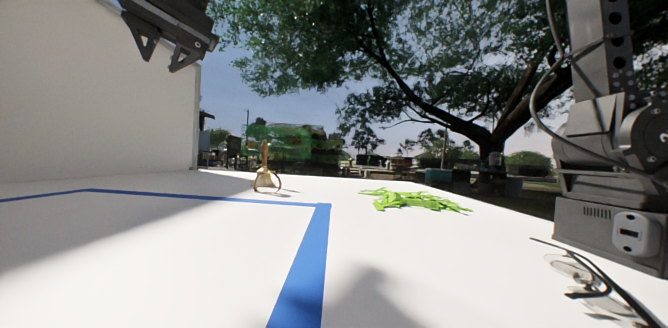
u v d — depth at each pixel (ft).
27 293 0.404
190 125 3.430
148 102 2.636
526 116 22.895
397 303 0.439
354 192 1.960
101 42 2.067
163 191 1.508
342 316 0.394
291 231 0.834
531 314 0.425
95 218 0.857
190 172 3.034
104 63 2.107
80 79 1.916
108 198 1.210
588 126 0.735
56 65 1.743
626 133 0.633
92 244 0.627
